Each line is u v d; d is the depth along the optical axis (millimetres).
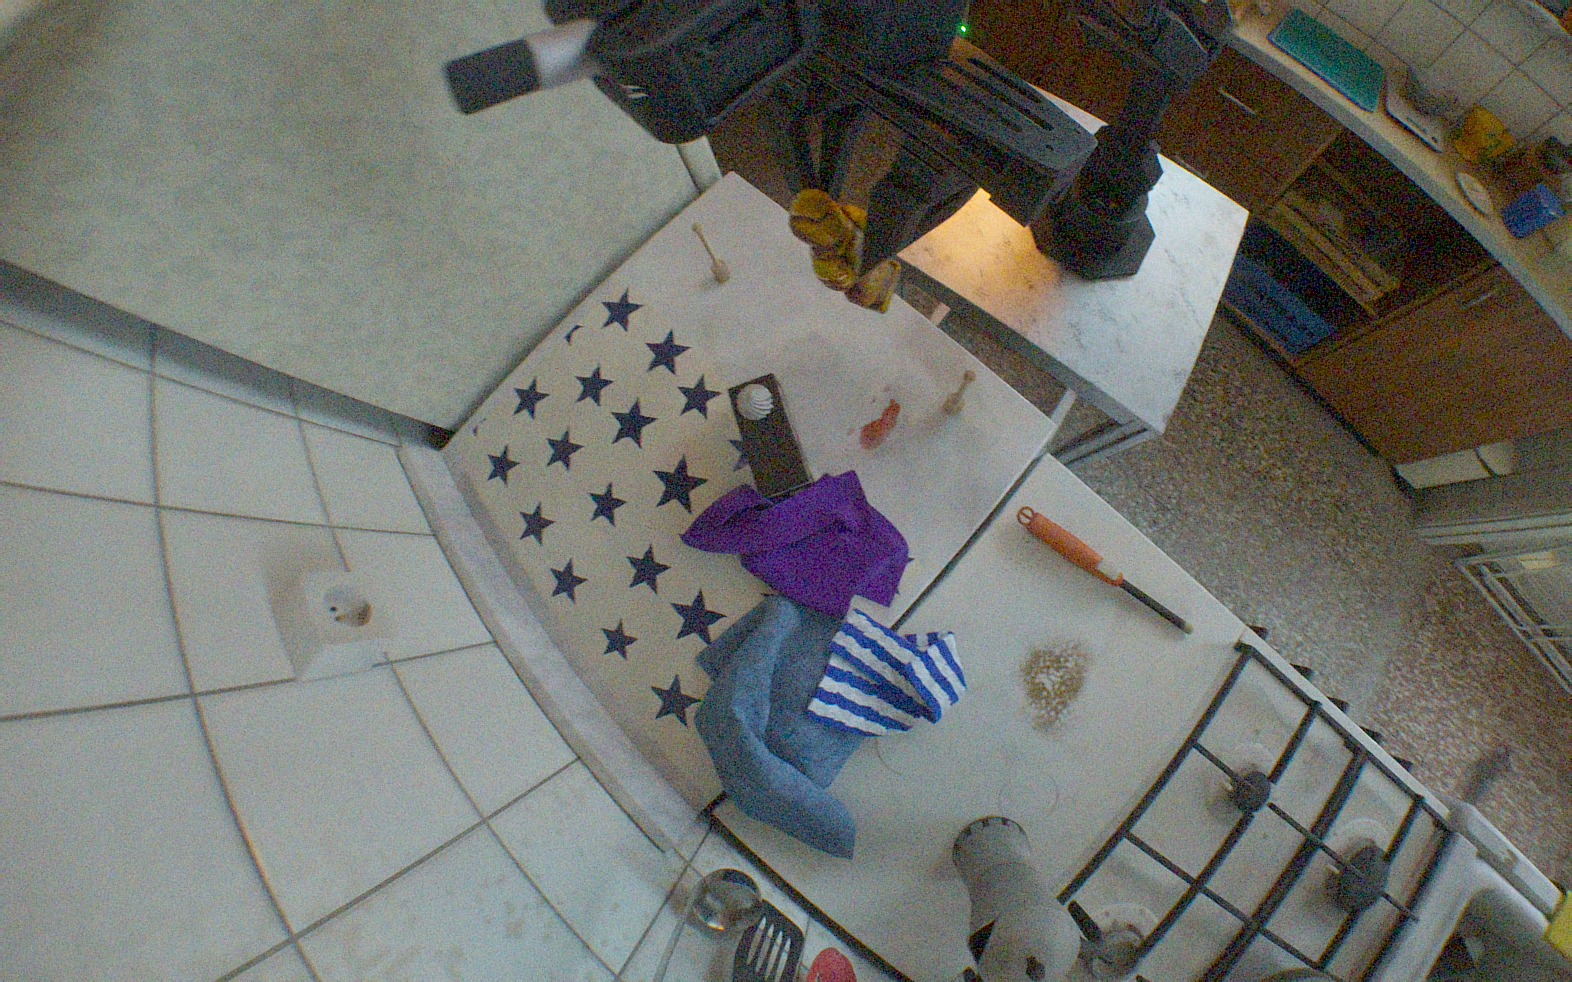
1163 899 330
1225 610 440
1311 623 1101
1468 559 1031
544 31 68
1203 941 302
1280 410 1352
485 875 195
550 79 71
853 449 512
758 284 589
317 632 205
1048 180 128
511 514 497
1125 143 503
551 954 177
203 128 180
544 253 522
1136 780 383
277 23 186
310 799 148
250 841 106
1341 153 986
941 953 326
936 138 145
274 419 318
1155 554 470
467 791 239
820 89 174
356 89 257
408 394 465
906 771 407
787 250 604
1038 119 138
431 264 406
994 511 532
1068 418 1391
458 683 314
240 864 95
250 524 233
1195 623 438
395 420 513
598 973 185
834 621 442
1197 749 363
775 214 626
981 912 261
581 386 551
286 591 213
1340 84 716
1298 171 912
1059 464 514
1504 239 579
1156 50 247
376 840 161
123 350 190
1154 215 686
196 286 221
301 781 151
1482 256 661
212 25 154
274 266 272
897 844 377
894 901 353
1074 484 505
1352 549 1164
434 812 205
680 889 296
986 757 407
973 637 454
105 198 143
